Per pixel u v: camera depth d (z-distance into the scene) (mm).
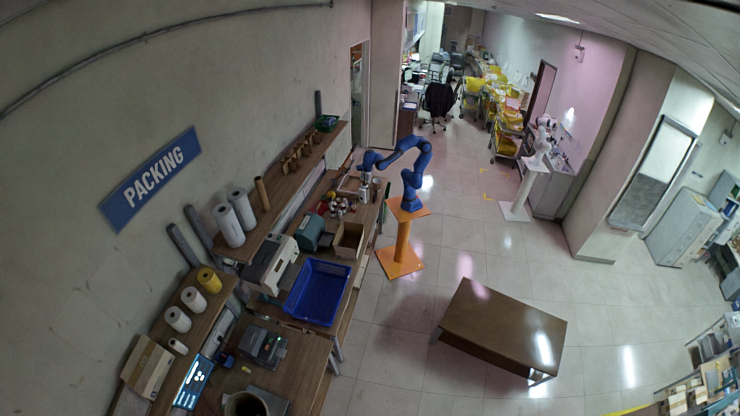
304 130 2352
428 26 7699
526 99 5286
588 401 1702
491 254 3238
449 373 2147
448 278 2972
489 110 5681
